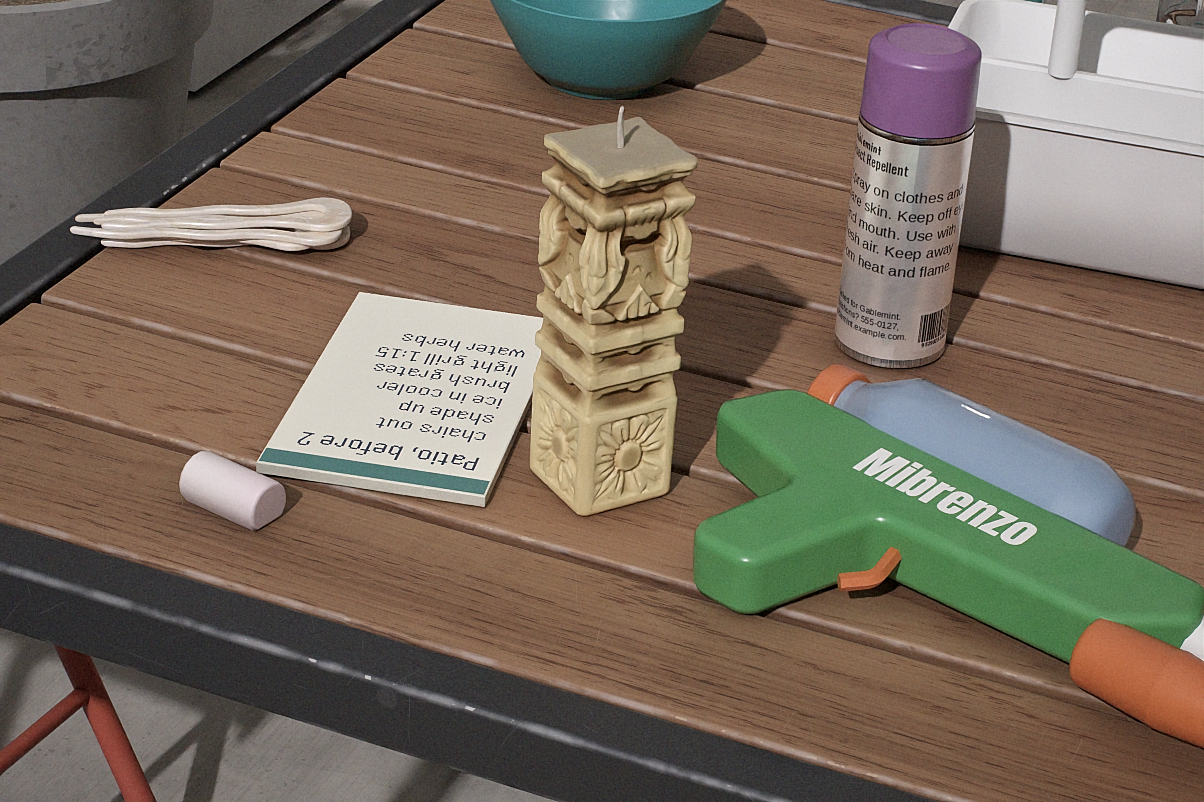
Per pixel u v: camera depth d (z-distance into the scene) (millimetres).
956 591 1167
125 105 2685
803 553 1167
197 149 1562
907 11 1818
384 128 1605
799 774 1079
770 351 1389
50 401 1303
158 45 2662
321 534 1214
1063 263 1490
